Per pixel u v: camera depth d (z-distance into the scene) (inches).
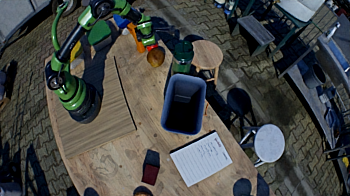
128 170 20.60
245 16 69.81
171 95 21.88
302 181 56.31
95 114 21.26
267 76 73.48
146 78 26.96
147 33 21.07
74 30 10.83
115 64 26.21
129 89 25.52
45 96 44.66
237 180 23.50
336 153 67.21
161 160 22.45
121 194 18.69
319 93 69.23
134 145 22.35
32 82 43.62
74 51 22.73
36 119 39.26
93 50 26.65
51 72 10.89
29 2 28.74
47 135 39.45
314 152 63.58
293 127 66.04
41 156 34.68
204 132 25.59
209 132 25.77
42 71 47.59
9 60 38.44
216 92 63.84
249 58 75.10
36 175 29.70
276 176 55.41
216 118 26.94
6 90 30.02
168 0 81.78
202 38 73.60
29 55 46.82
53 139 40.08
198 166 22.84
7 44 39.43
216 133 25.45
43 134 38.72
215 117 26.97
